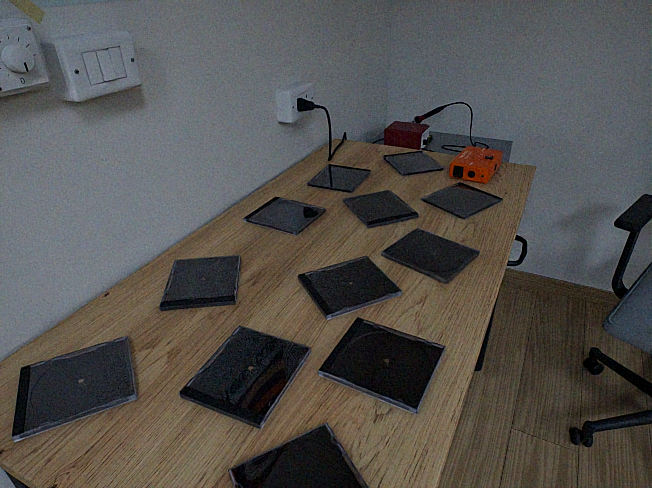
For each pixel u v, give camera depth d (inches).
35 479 19.79
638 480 49.52
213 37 36.67
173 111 34.63
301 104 46.87
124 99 30.56
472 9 63.50
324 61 53.70
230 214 40.90
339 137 62.04
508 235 36.57
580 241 72.00
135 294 31.03
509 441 53.93
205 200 40.21
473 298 29.78
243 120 42.50
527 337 68.83
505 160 63.87
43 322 28.89
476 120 70.44
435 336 26.82
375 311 28.89
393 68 72.48
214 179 40.66
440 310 28.82
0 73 22.07
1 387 24.28
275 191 44.91
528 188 44.09
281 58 45.75
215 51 37.22
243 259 34.47
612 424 50.73
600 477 49.91
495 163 46.21
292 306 29.52
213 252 35.43
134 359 25.81
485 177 44.76
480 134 71.18
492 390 60.44
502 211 40.13
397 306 29.27
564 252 74.03
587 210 69.28
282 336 27.13
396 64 71.97
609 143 63.65
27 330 28.05
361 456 20.35
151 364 25.44
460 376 24.16
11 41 22.19
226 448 20.85
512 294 77.86
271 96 45.66
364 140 70.35
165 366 25.29
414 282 31.44
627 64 58.47
